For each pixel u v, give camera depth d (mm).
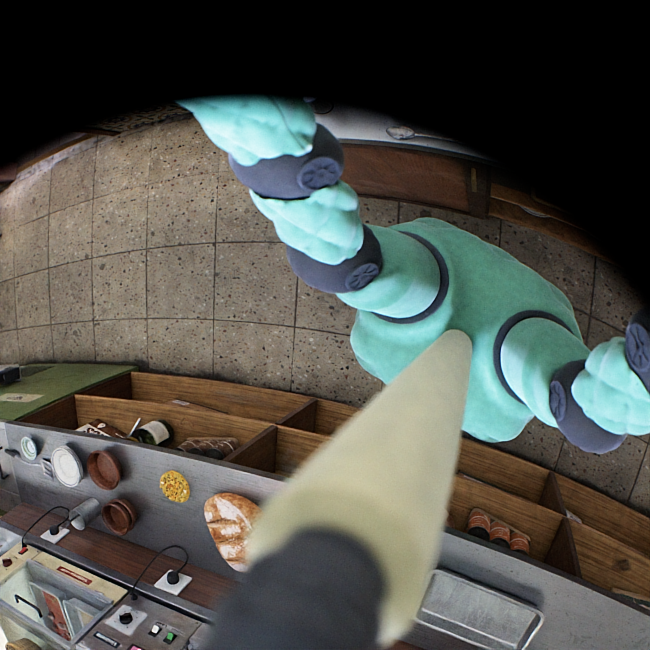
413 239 444
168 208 1475
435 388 201
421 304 498
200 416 1545
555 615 913
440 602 1065
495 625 1018
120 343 2079
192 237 1548
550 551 1171
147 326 1950
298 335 1677
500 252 444
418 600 111
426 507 120
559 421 394
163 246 1626
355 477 112
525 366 431
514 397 546
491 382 548
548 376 397
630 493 1298
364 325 613
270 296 1612
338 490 106
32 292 2080
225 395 1881
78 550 1464
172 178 1352
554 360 397
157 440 1556
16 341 2384
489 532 1192
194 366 1988
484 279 462
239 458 1261
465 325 523
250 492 1156
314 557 97
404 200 1000
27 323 2250
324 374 1738
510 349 466
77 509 1410
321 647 85
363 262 389
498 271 445
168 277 1730
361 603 96
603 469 1328
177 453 1207
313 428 1768
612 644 853
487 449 1475
